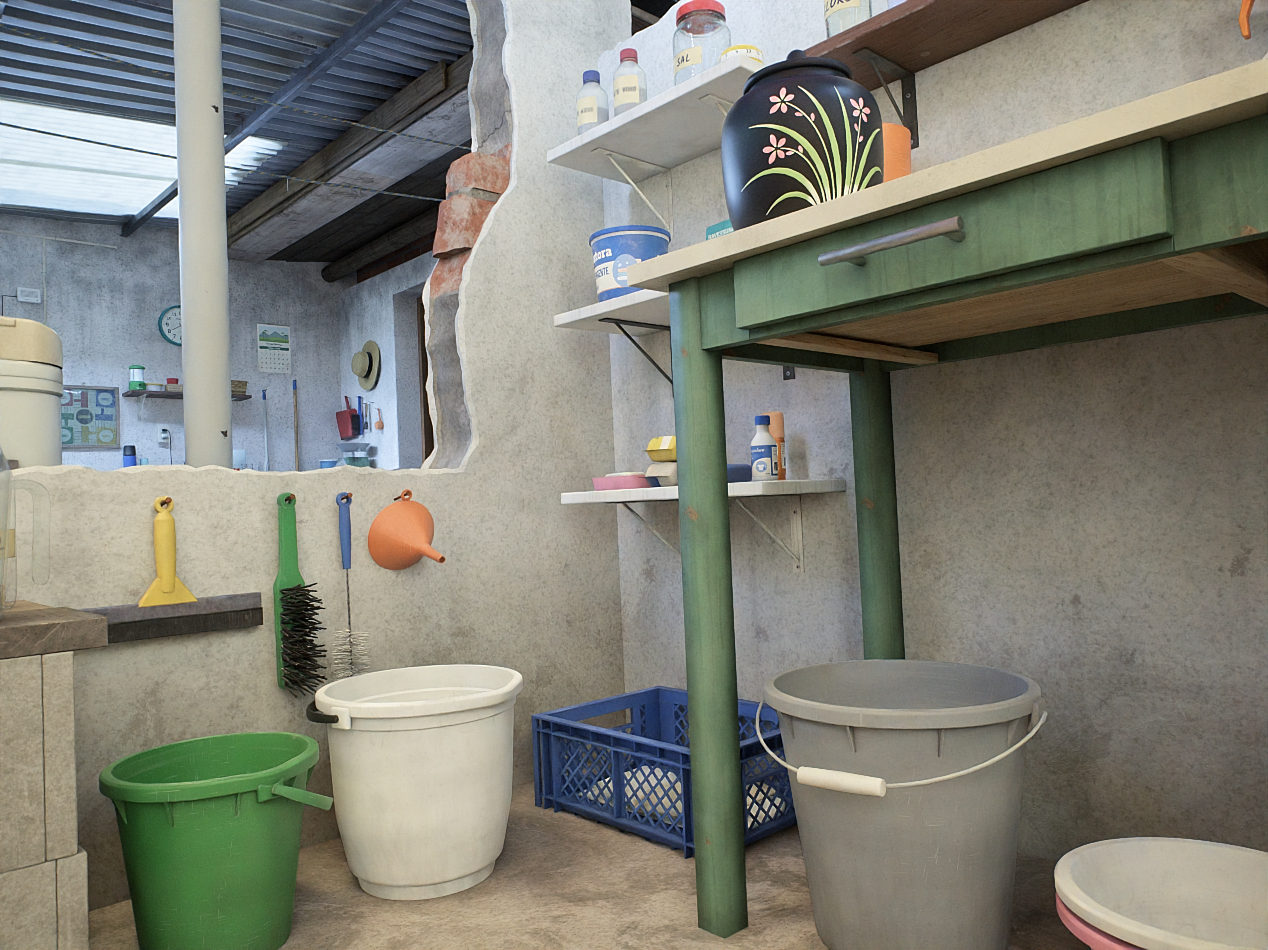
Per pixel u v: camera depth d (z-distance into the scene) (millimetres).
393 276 6413
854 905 954
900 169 1260
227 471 1333
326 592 1423
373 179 5087
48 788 847
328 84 4340
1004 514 1254
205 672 1297
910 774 911
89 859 1188
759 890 1159
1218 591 1067
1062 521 1197
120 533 1234
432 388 1713
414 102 4283
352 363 6628
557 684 1716
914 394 1353
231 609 1291
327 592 1424
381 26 3794
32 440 1428
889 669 1175
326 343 6974
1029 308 985
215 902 993
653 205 1757
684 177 1696
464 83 4020
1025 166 744
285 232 5962
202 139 1572
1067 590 1193
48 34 3657
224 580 1321
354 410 6815
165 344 6199
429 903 1163
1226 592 1061
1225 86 640
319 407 6907
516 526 1673
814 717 944
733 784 1060
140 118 4416
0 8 3384
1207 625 1076
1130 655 1138
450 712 1160
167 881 984
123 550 1235
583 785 1575
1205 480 1076
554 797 1487
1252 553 1042
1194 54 1081
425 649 1534
